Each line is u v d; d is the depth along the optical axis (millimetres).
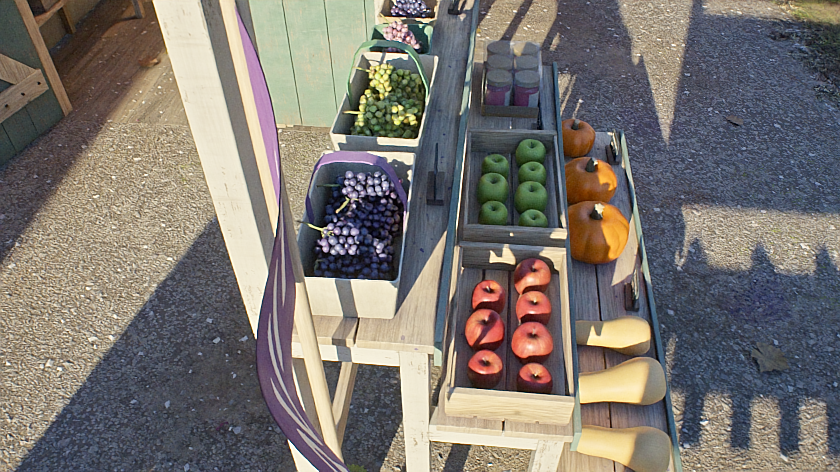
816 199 2587
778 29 3587
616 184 1859
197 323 2183
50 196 2649
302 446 583
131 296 2269
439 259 1118
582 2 3819
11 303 2249
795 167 2730
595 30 3577
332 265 1022
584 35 3537
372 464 1827
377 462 1831
